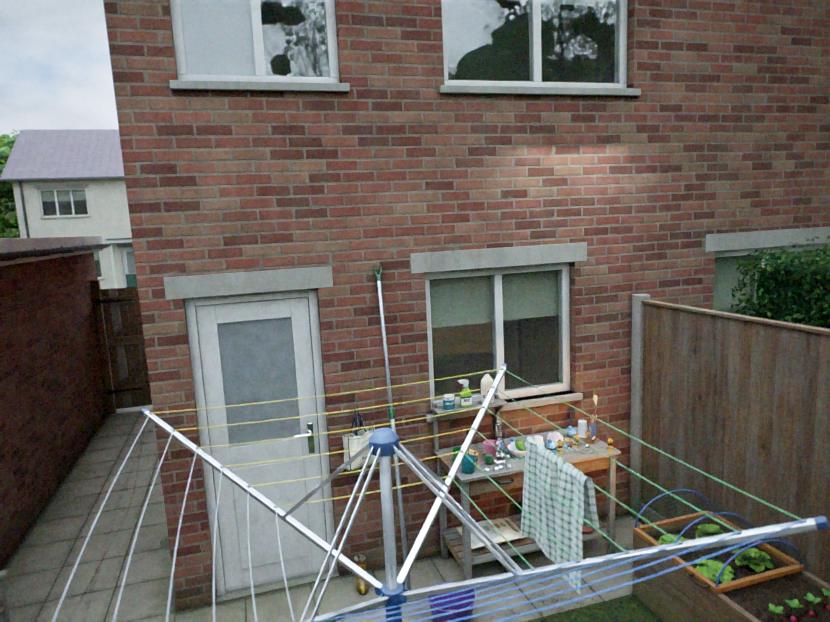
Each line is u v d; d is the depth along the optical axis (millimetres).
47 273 6342
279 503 4136
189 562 3929
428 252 4105
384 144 3915
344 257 3943
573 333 4566
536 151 4234
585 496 2001
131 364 8481
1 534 4604
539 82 4252
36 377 5706
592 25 5276
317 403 4101
